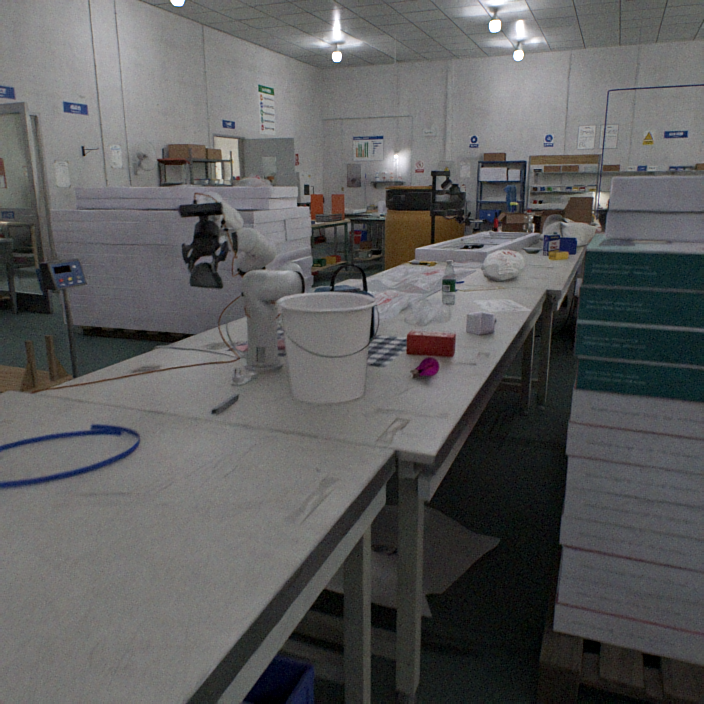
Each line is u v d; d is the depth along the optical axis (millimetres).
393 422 1593
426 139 13520
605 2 8892
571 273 4272
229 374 2003
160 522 1130
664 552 1567
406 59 12935
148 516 1151
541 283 3754
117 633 852
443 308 2809
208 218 1885
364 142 14032
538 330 5768
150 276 5260
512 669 1761
